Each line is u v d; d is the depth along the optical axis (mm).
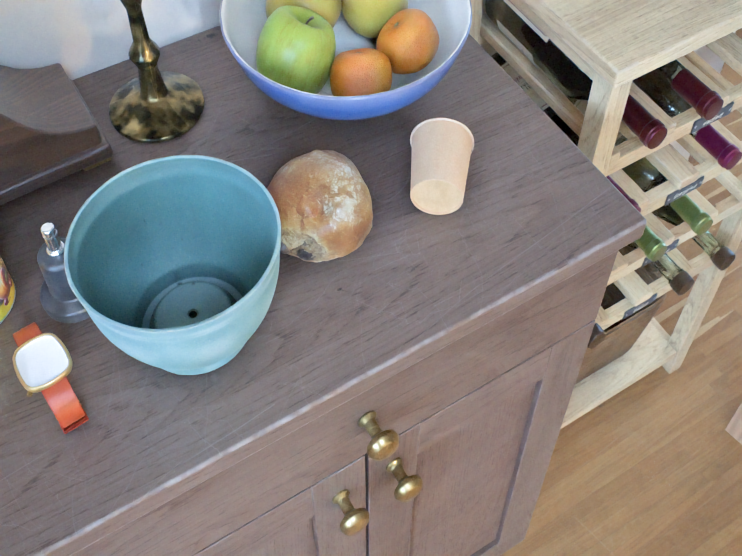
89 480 651
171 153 849
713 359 1733
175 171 705
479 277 766
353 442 803
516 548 1505
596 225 803
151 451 665
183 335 606
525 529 1331
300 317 739
